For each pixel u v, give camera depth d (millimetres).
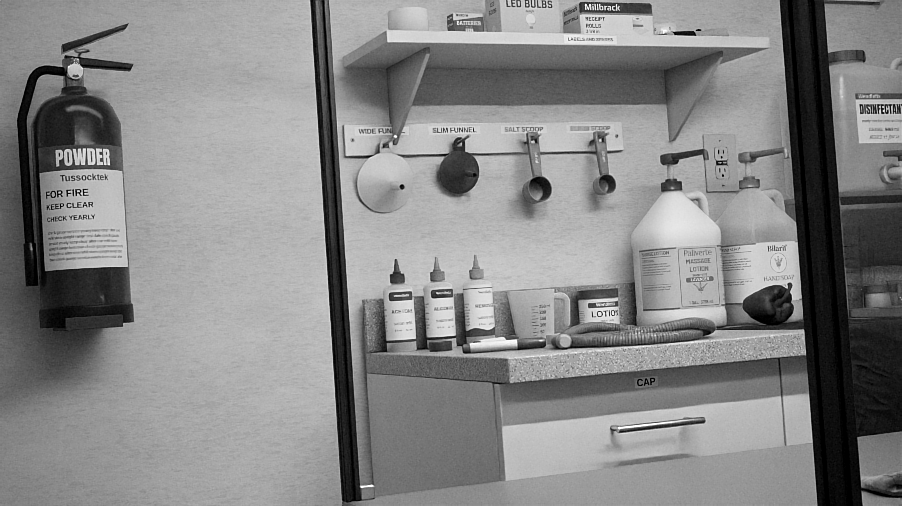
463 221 2611
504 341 2156
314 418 2472
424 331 2527
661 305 2573
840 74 2676
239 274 2433
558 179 2697
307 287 2481
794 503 1476
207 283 2409
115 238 2197
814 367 826
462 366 2078
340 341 1715
